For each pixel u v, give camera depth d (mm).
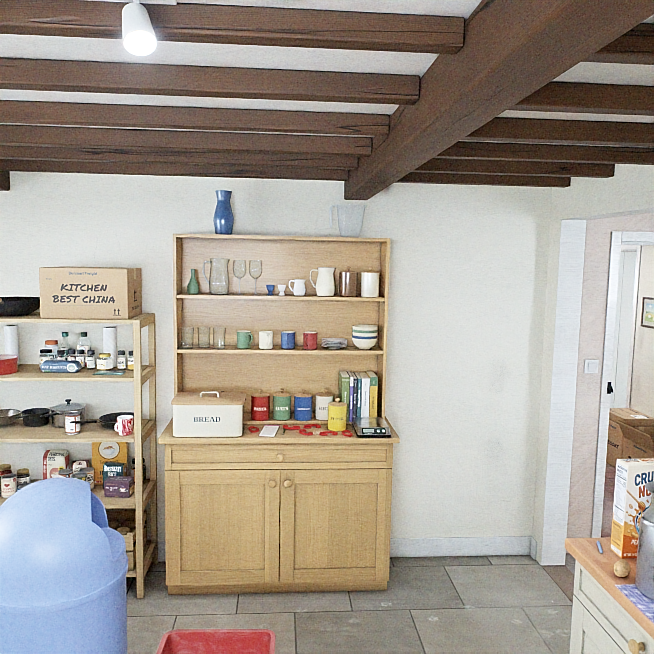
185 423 3215
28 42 1442
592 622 1982
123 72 1574
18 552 1925
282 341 3520
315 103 1963
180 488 3265
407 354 3743
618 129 2127
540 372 3818
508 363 3797
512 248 3721
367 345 3532
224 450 3261
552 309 3677
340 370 3694
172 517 3270
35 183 3476
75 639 1986
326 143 2473
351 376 3504
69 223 3513
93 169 3252
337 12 1213
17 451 3629
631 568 1911
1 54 1534
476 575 3663
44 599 1933
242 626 3114
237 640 2136
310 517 3336
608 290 3782
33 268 3524
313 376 3685
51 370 3321
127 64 1572
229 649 2137
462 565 3781
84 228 3522
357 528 3363
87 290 3185
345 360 3689
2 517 2002
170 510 3266
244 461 3275
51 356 3410
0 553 1937
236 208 3574
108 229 3532
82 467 3558
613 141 2133
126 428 3290
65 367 3321
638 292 5941
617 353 6900
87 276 3178
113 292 3196
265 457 3282
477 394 3803
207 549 3312
